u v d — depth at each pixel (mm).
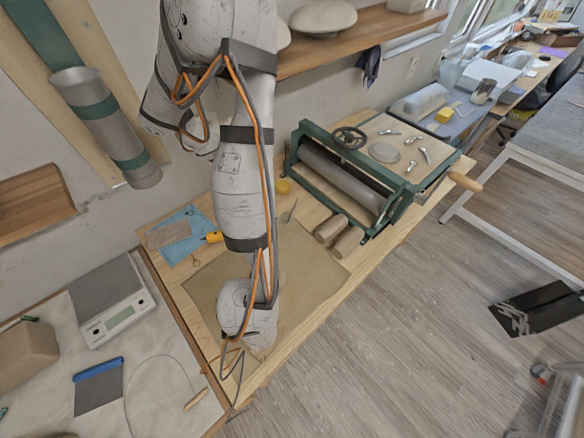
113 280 783
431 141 1165
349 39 717
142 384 654
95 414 614
